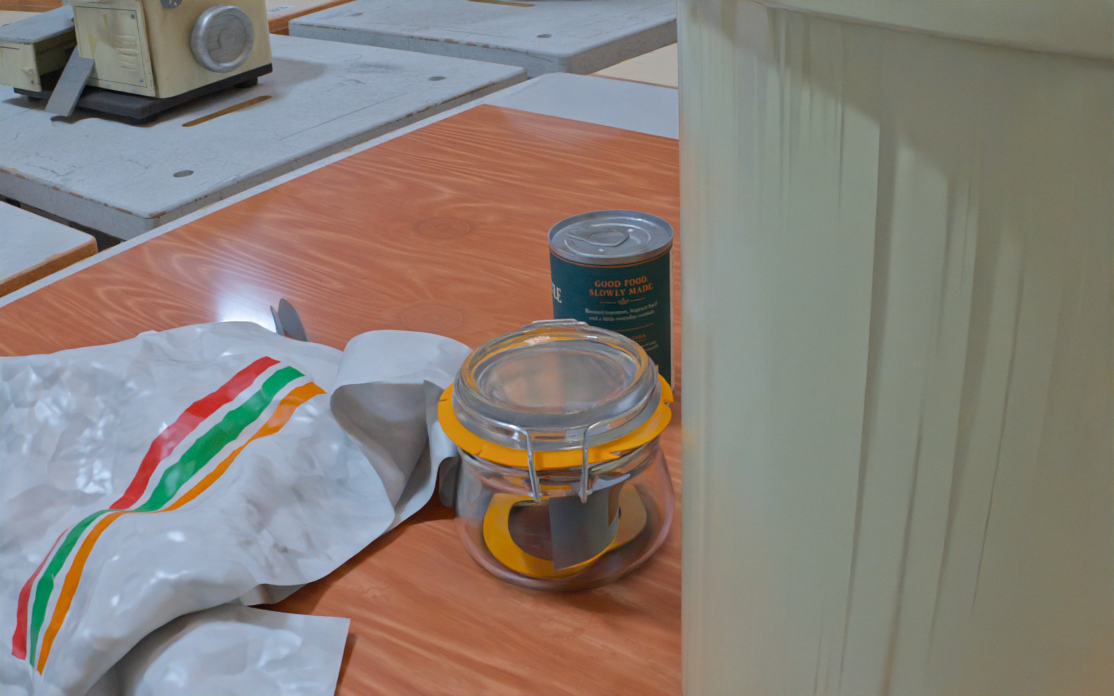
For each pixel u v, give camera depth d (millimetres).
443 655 518
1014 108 266
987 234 283
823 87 295
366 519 603
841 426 332
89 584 533
